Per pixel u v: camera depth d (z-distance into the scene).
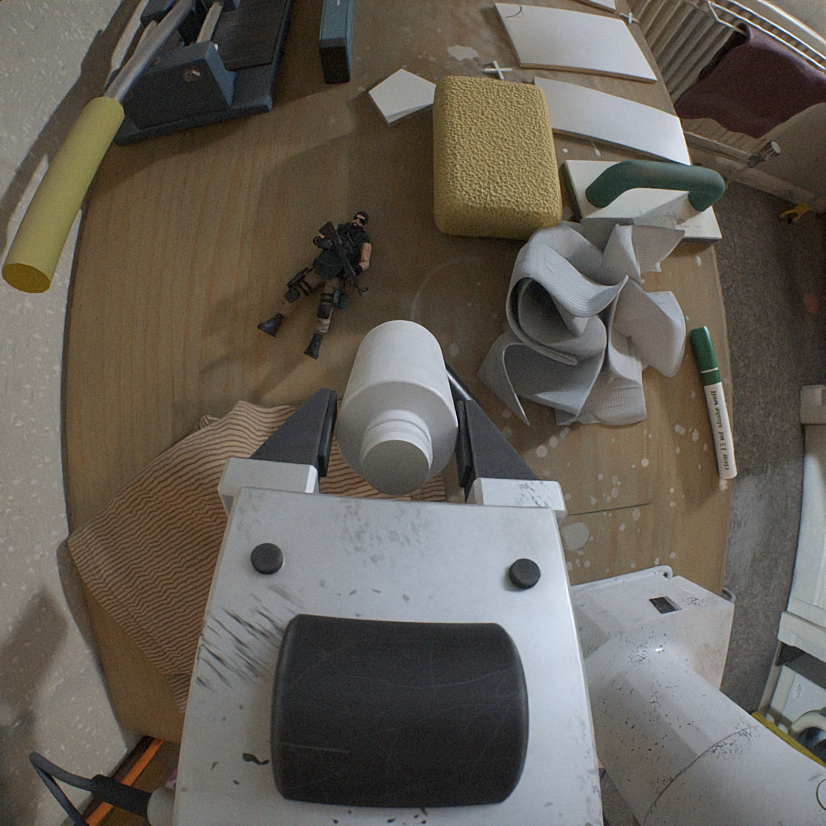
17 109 0.170
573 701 0.062
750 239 1.156
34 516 0.246
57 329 0.281
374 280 0.298
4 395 0.220
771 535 1.143
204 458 0.239
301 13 0.299
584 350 0.263
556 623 0.074
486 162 0.257
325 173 0.298
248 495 0.087
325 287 0.284
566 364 0.285
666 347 0.292
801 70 0.393
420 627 0.064
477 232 0.285
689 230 0.296
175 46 0.245
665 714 0.164
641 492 0.304
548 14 0.303
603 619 0.248
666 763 0.136
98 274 0.289
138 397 0.290
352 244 0.271
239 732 0.053
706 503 0.307
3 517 0.211
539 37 0.302
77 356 0.287
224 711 0.055
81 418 0.287
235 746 0.051
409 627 0.063
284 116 0.297
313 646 0.055
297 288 0.283
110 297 0.289
